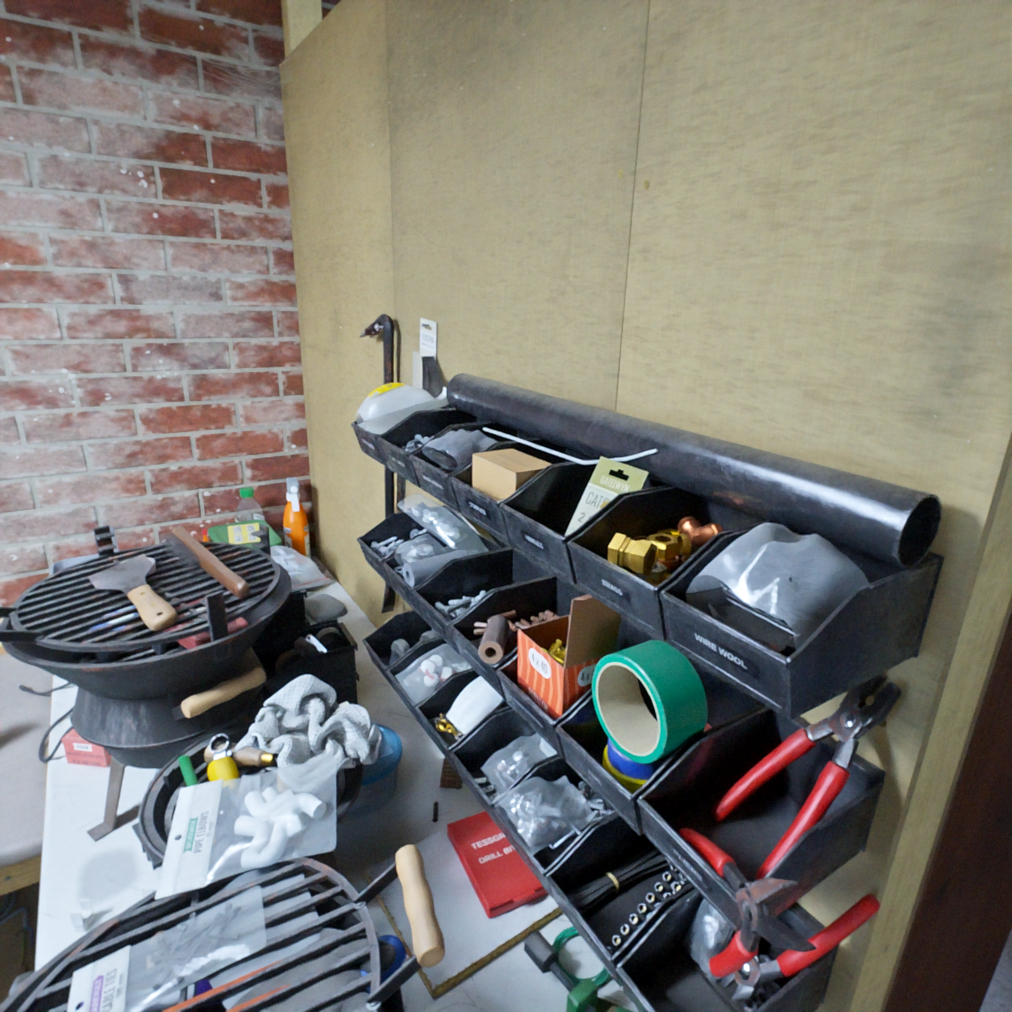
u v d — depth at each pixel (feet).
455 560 2.754
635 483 1.844
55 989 1.854
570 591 2.571
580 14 2.100
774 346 1.687
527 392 2.421
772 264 1.656
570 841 2.244
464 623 2.446
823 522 1.415
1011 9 1.175
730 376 1.818
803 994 1.742
